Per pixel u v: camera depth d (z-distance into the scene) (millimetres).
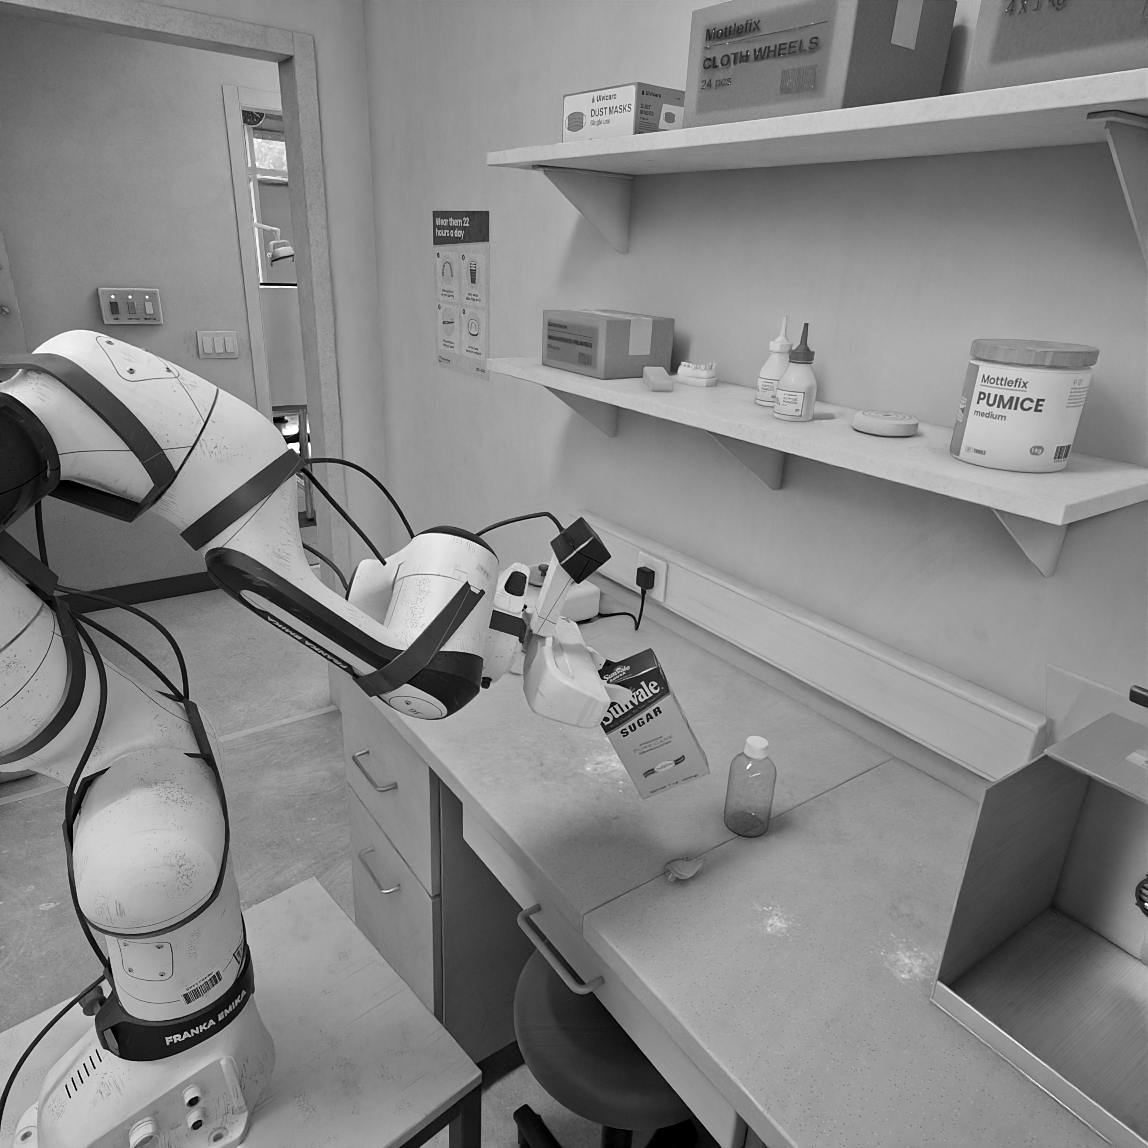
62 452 579
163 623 3670
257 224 7324
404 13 2151
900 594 1261
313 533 4856
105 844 621
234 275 3646
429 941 1501
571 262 1772
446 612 728
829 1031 847
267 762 2742
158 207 3407
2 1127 803
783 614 1403
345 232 2492
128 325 3478
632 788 1207
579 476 1891
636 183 1567
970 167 1067
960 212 1087
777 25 1002
